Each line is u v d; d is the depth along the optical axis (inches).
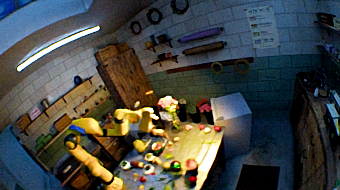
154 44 88.74
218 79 82.38
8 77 27.51
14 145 55.39
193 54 82.74
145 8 80.12
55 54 63.78
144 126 35.71
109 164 84.22
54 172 54.00
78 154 27.77
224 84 81.68
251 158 55.84
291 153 41.25
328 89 21.31
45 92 64.90
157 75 112.95
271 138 58.30
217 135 42.94
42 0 22.86
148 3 71.19
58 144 69.31
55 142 67.57
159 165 40.98
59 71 74.11
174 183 31.39
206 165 34.17
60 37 46.85
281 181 33.28
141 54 109.17
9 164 29.70
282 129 57.77
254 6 44.24
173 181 32.10
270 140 57.66
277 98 61.88
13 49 19.19
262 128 68.55
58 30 38.70
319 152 14.81
